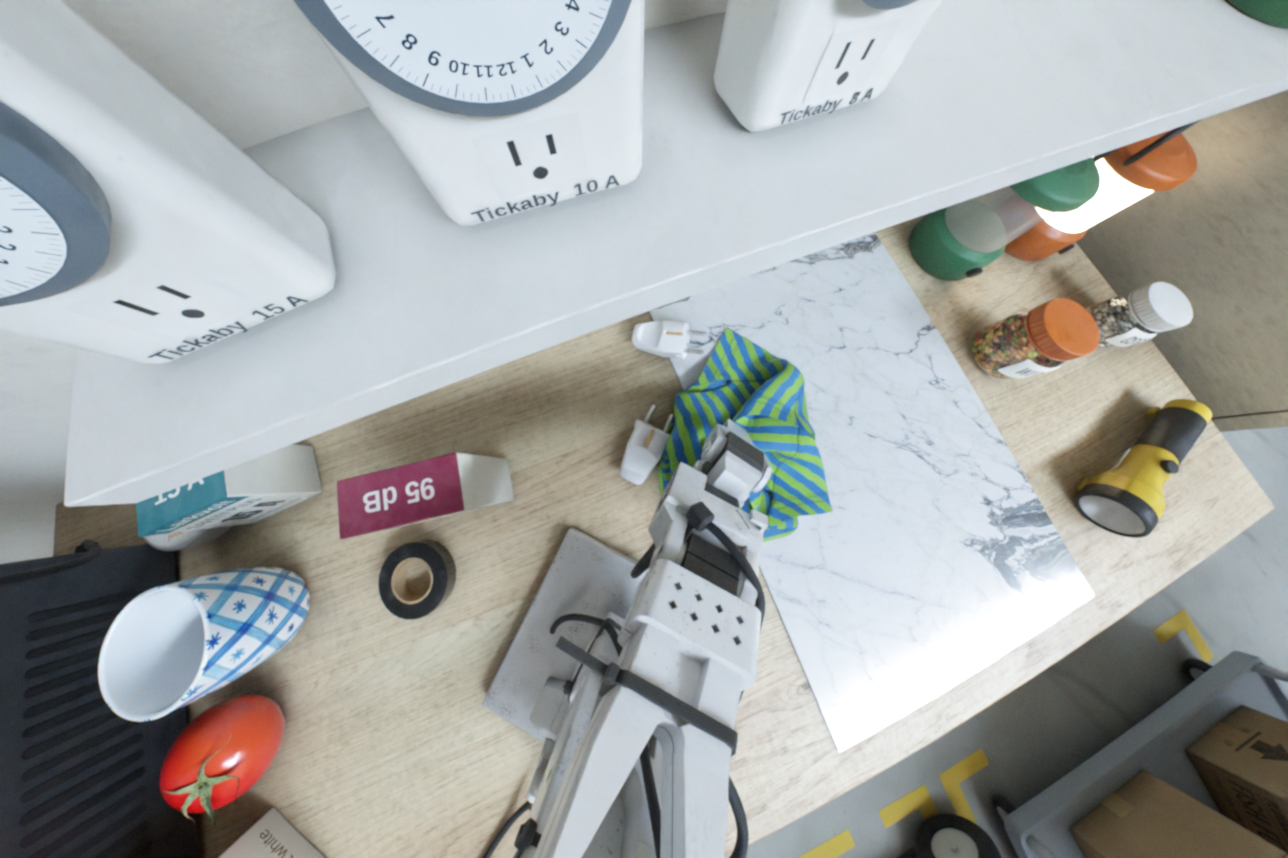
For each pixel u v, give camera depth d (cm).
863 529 34.0
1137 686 102.7
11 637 21.3
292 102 13.8
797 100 13.3
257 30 11.5
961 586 32.5
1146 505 29.9
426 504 24.3
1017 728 99.9
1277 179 30.5
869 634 31.4
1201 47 17.6
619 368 38.7
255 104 13.3
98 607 25.7
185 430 11.0
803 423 34.0
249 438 11.1
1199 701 88.0
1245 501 35.0
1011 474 35.5
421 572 32.8
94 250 6.8
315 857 25.8
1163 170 29.7
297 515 33.9
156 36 10.6
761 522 20.6
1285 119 29.0
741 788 28.2
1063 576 32.7
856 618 31.8
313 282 11.3
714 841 10.3
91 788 22.0
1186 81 16.6
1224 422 38.9
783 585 32.6
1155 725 87.8
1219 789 81.1
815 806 27.8
